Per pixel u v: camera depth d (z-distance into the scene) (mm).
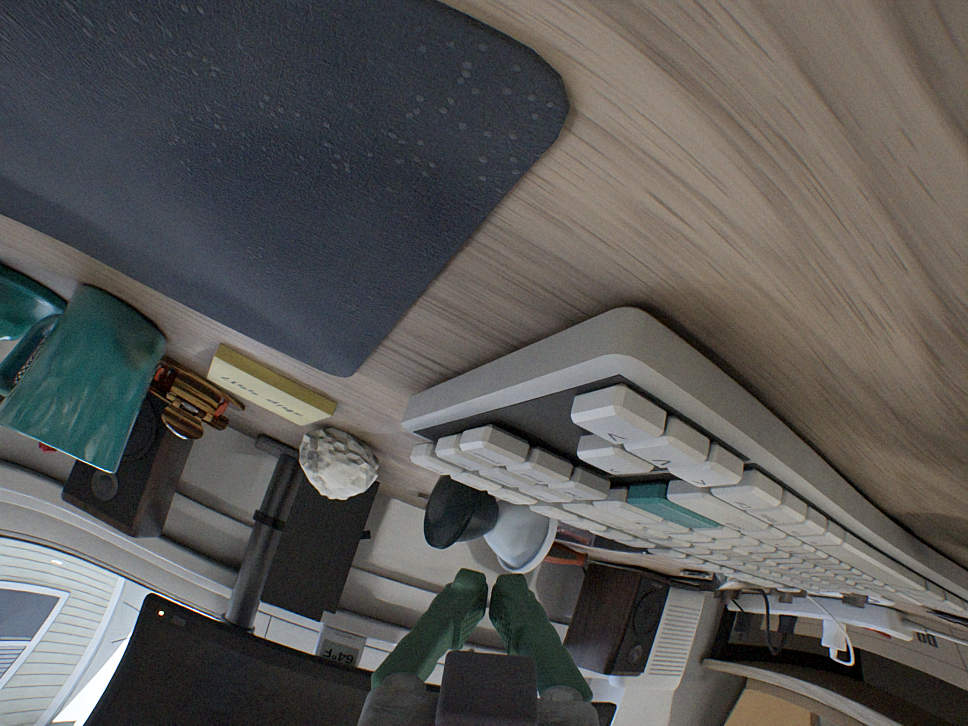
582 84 68
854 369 104
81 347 228
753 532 174
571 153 82
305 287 155
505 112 75
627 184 84
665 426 118
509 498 215
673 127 69
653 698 793
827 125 56
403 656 194
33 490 427
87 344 230
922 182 58
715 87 59
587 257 107
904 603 436
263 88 80
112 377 240
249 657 353
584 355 115
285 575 380
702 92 61
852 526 164
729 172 73
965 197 58
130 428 265
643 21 54
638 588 592
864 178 60
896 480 153
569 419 143
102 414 235
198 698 321
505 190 92
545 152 84
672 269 101
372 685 180
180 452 443
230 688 336
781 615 624
